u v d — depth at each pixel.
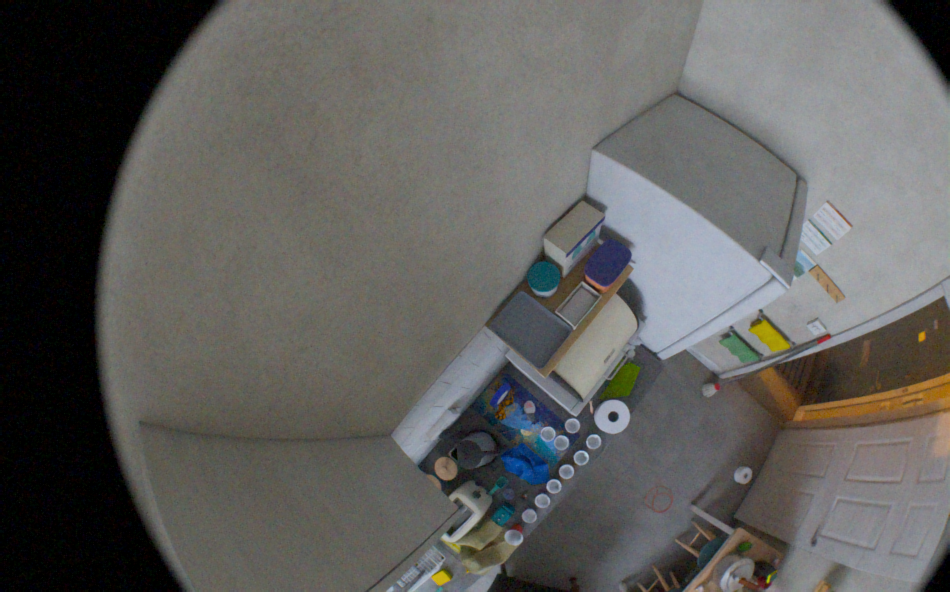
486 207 0.473
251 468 0.200
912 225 0.331
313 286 0.265
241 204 0.129
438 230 0.411
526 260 0.766
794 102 0.471
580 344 0.890
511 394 1.259
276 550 0.138
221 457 0.154
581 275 0.857
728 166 0.617
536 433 1.207
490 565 0.941
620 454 1.985
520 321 0.807
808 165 0.595
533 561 1.692
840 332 0.898
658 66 0.542
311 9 0.059
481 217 0.481
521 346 0.783
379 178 0.262
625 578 1.616
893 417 0.765
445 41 0.189
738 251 0.542
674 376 2.174
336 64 0.125
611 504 1.854
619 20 0.319
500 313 0.796
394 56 0.164
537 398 1.259
